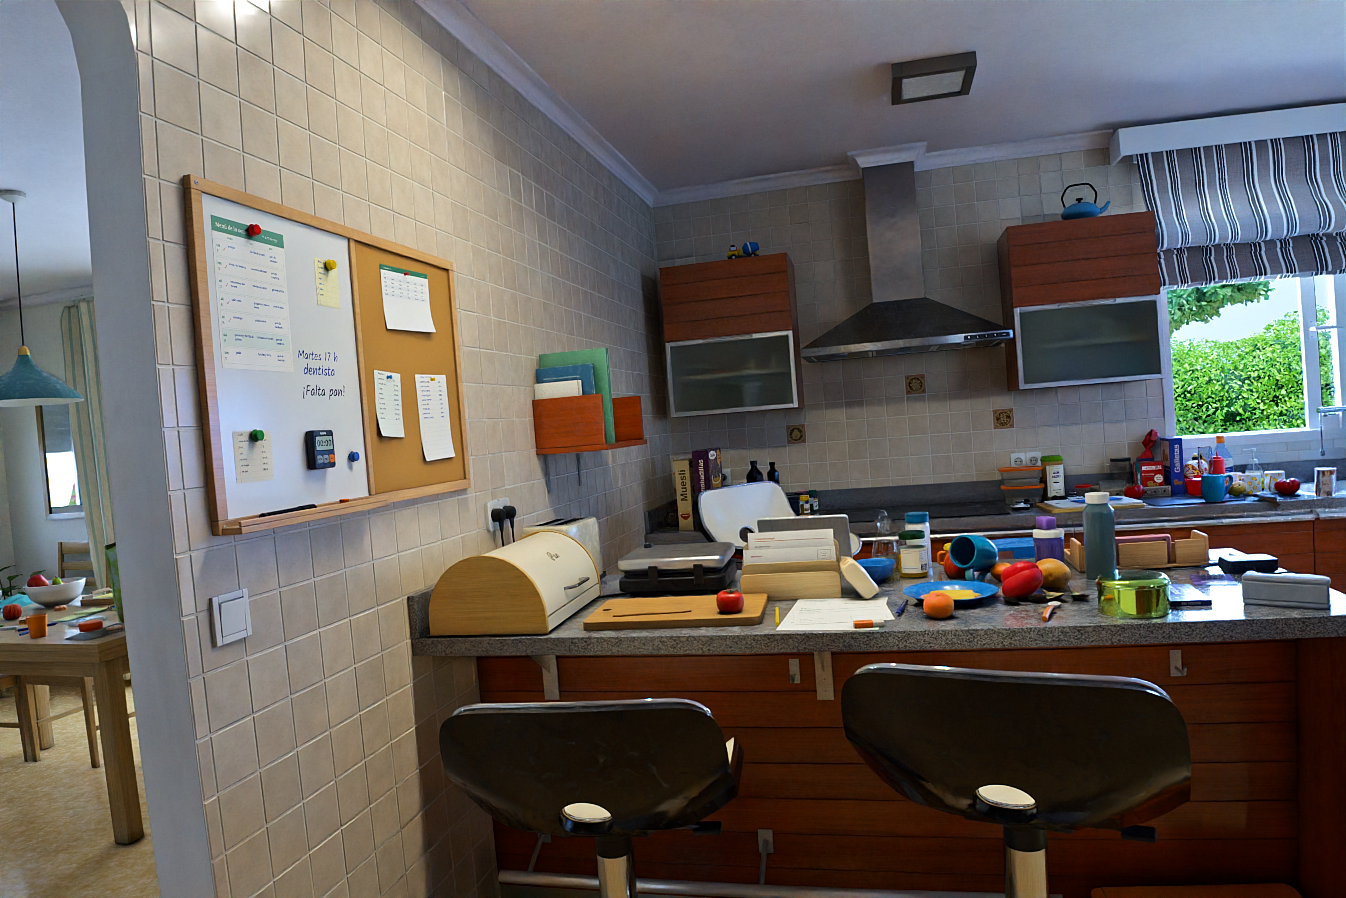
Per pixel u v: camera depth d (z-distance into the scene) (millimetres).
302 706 1562
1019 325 3673
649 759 1385
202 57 1415
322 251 1700
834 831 2027
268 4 1591
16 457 5544
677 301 4033
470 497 2273
